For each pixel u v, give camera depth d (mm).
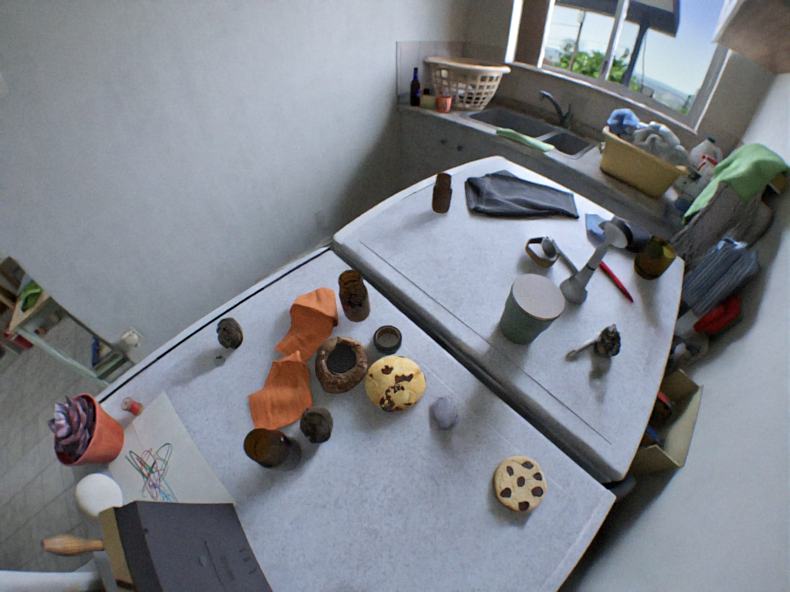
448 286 499
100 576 166
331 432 347
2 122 293
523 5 1026
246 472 306
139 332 1139
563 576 213
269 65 895
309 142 1270
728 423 255
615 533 324
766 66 347
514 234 595
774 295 268
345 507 287
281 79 970
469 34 1376
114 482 245
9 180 400
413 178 1798
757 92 472
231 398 371
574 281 457
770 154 307
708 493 208
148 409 345
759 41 243
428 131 1463
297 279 522
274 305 481
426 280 508
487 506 285
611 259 550
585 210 674
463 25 1336
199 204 1063
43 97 372
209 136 921
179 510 182
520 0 1062
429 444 337
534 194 700
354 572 237
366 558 249
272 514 275
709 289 450
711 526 165
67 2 247
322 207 1593
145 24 485
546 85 1271
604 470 299
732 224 420
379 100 1375
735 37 329
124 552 111
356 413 364
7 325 1184
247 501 282
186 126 829
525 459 310
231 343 409
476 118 1397
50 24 251
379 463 323
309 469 315
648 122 977
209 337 438
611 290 492
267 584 215
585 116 1219
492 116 1482
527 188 724
